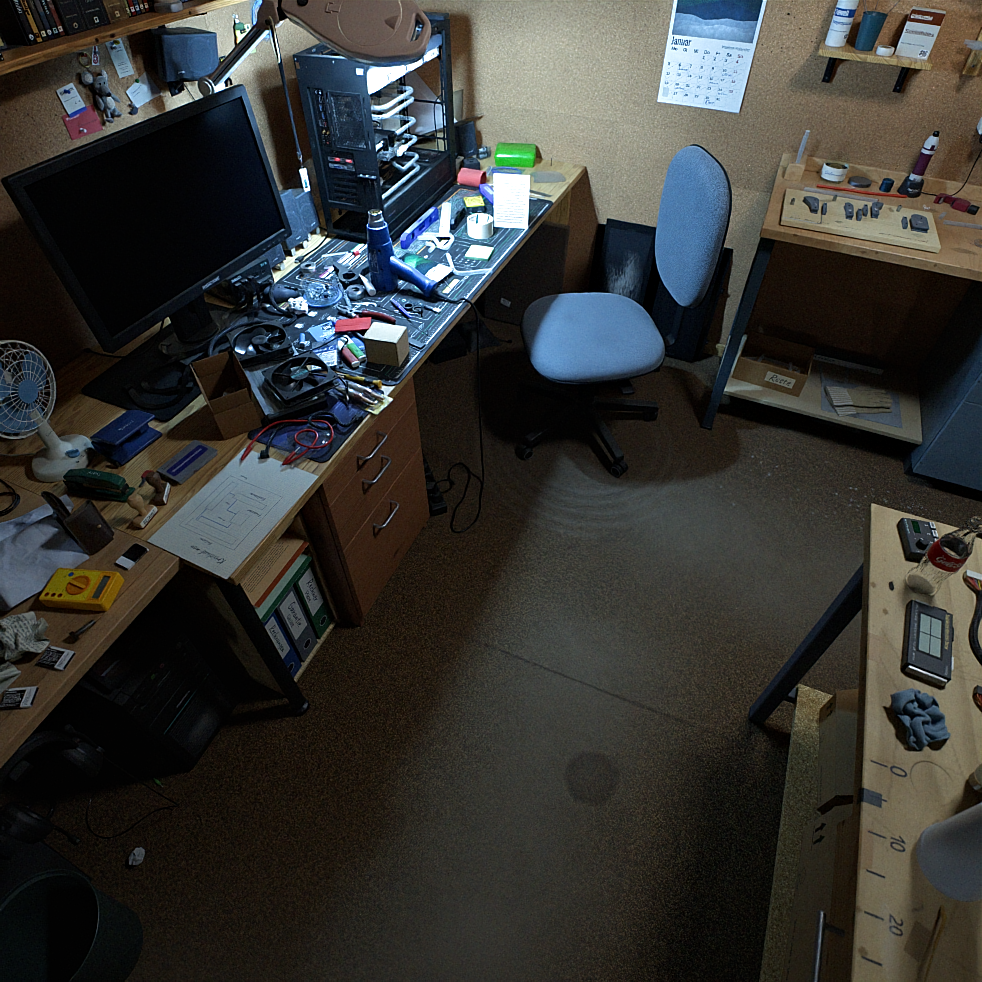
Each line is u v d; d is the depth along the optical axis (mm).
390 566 1937
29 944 1254
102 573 1129
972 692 886
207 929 1380
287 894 1431
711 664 1827
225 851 1491
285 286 1792
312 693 1768
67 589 1102
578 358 2060
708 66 2110
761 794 1580
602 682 1791
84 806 1555
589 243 2752
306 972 1329
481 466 2381
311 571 1685
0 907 1187
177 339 1640
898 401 2399
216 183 1437
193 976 1320
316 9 1385
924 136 1998
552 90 2372
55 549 1165
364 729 1699
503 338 2956
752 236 2450
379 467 1660
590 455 2421
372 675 1806
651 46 2140
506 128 2544
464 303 1793
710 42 2059
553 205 2278
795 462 2395
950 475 2205
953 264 1734
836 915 801
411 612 1949
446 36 1988
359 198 1934
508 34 2294
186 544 1207
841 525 2182
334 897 1428
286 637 1663
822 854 1190
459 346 2808
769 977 1159
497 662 1834
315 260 1971
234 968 1332
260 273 1809
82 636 1072
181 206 1374
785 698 1577
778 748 1659
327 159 1877
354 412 1469
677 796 1579
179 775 1611
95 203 1206
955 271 1739
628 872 1463
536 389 2542
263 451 1369
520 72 2372
